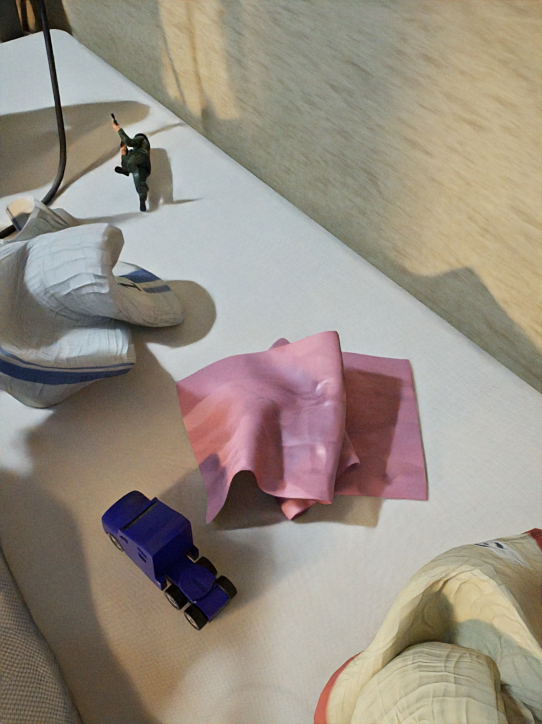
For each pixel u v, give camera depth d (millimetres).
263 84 600
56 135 662
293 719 353
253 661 370
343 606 391
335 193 596
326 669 369
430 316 538
